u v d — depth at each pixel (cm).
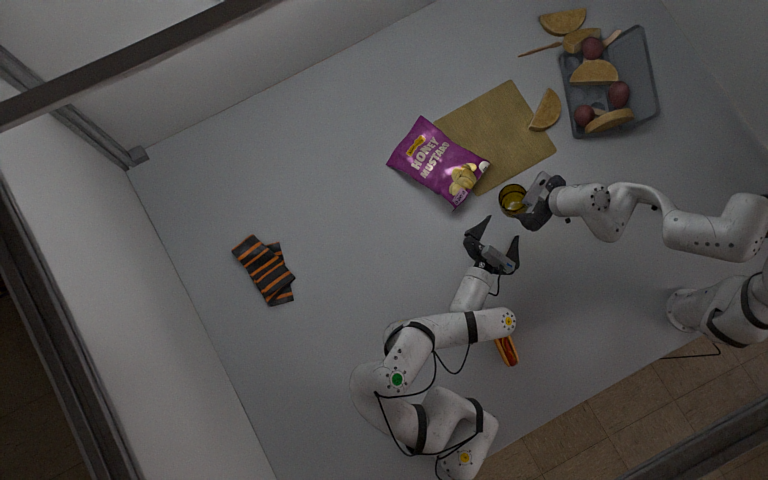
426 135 193.9
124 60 100.3
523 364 185.6
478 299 159.7
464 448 150.8
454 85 203.3
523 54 203.4
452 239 193.2
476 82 203.4
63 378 92.3
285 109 202.0
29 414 259.8
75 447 257.1
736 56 191.1
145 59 100.3
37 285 95.0
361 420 182.7
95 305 119.8
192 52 169.0
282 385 184.8
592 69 197.0
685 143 198.7
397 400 147.0
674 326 187.1
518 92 202.2
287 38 184.7
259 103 202.4
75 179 148.5
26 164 125.9
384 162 198.3
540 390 184.1
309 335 187.6
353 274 191.2
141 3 145.5
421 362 142.1
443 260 191.9
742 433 91.2
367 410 145.9
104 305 123.9
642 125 200.0
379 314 188.7
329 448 181.2
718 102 201.2
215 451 141.5
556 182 161.6
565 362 185.6
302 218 194.8
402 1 198.8
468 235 166.2
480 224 166.9
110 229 152.7
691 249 137.2
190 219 194.9
